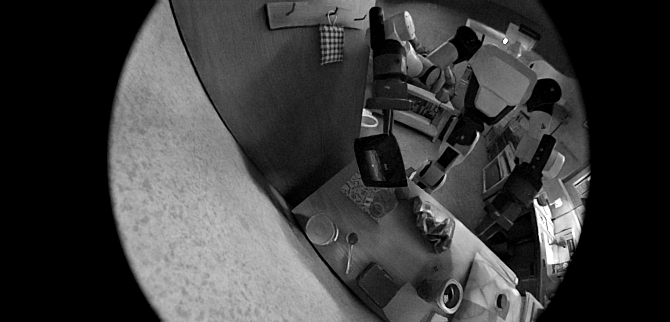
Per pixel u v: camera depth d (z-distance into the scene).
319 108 0.367
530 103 0.167
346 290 0.243
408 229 0.374
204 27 0.064
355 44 0.304
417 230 0.370
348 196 0.449
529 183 0.102
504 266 0.201
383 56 0.214
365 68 0.403
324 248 0.333
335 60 0.258
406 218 0.400
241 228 0.091
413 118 1.919
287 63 0.217
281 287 0.079
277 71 0.212
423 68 0.341
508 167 0.976
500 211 0.152
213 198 0.072
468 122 0.424
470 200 1.214
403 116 2.005
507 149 0.996
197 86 0.097
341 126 0.507
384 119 0.296
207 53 0.092
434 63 0.339
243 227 0.096
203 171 0.073
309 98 0.319
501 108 0.258
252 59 0.160
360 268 0.299
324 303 0.114
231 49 0.120
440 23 1.430
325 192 0.457
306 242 0.311
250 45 0.141
